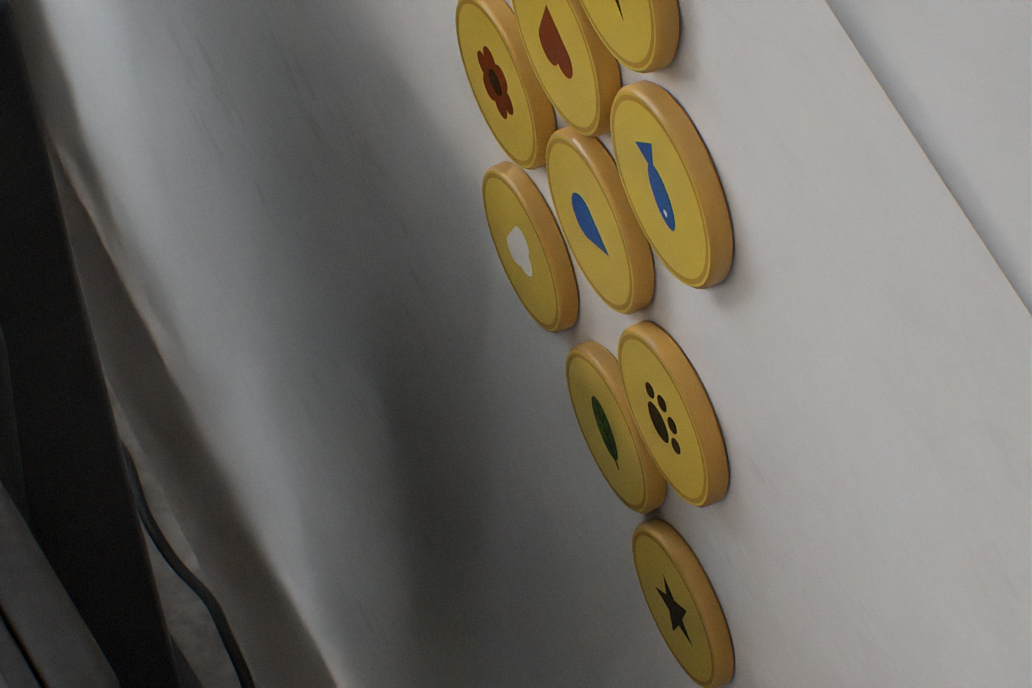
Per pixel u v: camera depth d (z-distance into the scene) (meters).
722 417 0.412
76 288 0.674
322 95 0.583
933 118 0.290
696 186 0.371
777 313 0.372
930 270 0.318
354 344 0.657
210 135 0.730
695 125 0.373
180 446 1.060
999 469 0.322
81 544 0.759
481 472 0.581
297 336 0.725
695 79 0.366
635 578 0.497
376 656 0.810
